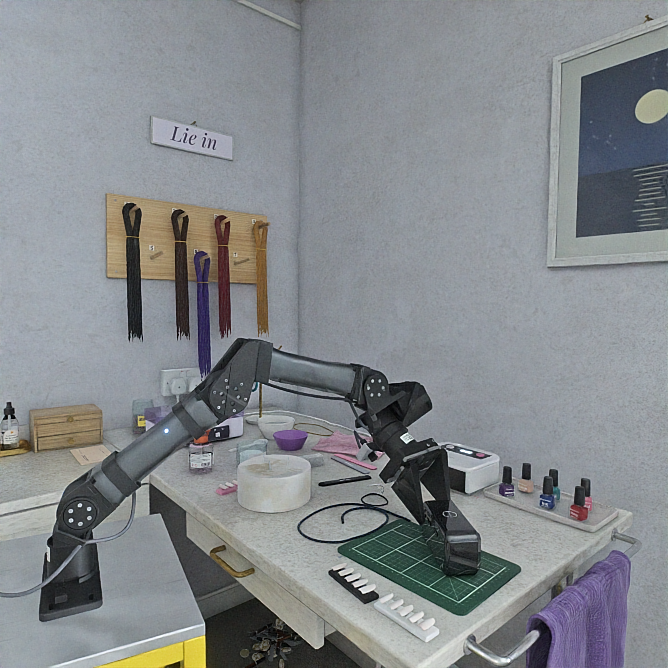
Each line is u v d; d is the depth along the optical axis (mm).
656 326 1031
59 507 688
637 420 1064
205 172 1721
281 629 1683
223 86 1748
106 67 1495
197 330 1732
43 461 1231
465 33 1366
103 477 706
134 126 1558
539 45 1206
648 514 1052
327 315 1866
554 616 638
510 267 1284
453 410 1435
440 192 1448
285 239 1954
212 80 1720
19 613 643
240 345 839
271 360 789
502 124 1289
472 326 1378
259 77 1840
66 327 1462
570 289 1167
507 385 1300
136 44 1548
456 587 694
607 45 1074
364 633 605
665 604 1031
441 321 1459
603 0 1090
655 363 1035
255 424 1642
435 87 1450
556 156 1168
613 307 1095
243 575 868
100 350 1527
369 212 1677
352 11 1712
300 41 1946
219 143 1737
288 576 730
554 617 636
